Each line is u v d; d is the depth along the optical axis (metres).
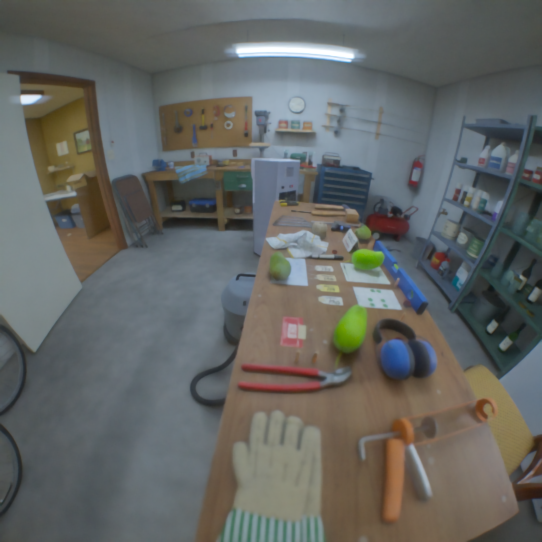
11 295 0.868
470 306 1.439
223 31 1.293
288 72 2.049
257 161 1.759
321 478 0.240
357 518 0.179
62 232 3.034
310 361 0.441
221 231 2.892
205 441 0.801
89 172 2.647
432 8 0.558
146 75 1.994
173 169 2.486
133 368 1.093
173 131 2.582
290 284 0.684
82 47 0.968
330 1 0.800
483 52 0.725
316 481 0.229
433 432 0.251
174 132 2.591
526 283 0.993
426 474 0.213
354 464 0.254
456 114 1.597
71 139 2.615
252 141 2.639
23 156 0.875
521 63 0.553
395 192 2.787
